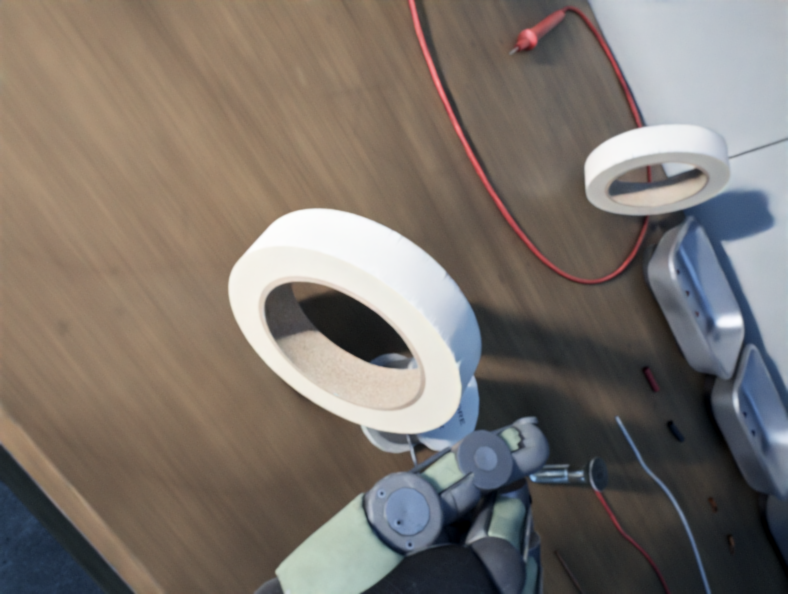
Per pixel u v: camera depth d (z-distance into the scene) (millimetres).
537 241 506
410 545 177
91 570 883
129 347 272
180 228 299
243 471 297
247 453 300
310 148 363
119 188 283
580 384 510
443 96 452
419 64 446
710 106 663
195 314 296
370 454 350
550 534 446
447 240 430
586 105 611
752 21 603
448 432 337
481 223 460
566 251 534
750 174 679
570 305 522
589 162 548
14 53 263
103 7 294
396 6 441
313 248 238
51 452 245
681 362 646
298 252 243
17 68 263
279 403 317
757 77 626
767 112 638
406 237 403
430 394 269
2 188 250
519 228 486
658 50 660
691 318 592
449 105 454
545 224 519
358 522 176
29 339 247
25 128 260
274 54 358
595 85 633
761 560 689
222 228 314
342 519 179
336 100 384
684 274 664
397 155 412
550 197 533
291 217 263
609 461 517
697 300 674
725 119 662
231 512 289
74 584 1044
